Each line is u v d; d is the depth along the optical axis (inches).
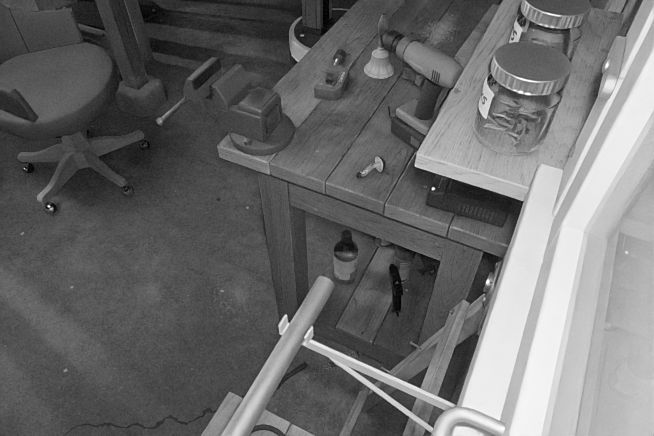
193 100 45.38
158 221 87.23
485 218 39.71
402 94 51.82
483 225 40.27
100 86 79.16
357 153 45.84
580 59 24.37
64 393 67.30
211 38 127.20
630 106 9.99
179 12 135.95
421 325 66.28
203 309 75.84
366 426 64.68
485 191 38.73
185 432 64.08
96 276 79.65
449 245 45.29
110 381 68.42
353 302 68.52
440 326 54.82
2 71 80.69
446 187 38.19
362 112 49.81
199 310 75.72
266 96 44.44
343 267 67.24
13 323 74.13
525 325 12.51
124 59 99.50
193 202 90.20
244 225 86.73
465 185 39.11
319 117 49.26
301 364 70.05
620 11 30.04
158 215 88.13
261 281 79.19
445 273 48.25
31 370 69.39
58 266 80.88
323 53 56.87
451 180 40.33
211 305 76.30
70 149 89.40
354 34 59.64
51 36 84.54
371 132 47.80
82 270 80.39
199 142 100.95
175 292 77.78
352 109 50.12
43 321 74.37
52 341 72.26
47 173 94.89
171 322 74.37
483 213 39.38
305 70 54.61
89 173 94.95
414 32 60.02
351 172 44.20
